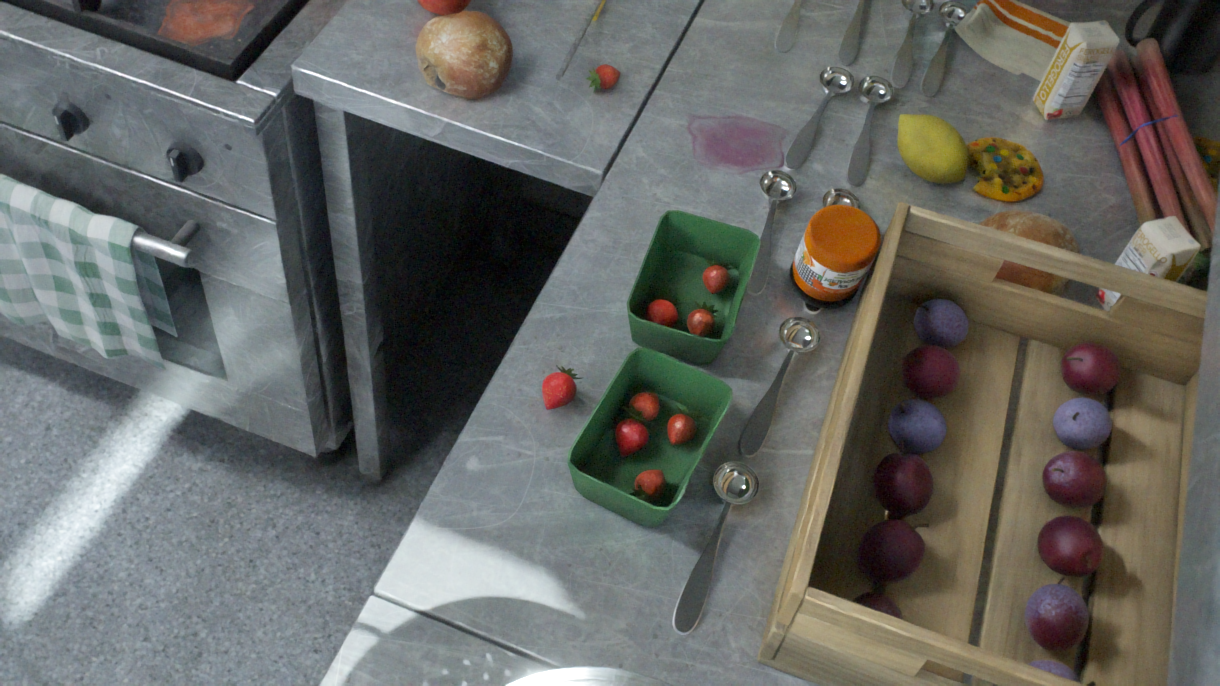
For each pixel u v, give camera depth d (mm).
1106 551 989
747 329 1113
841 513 990
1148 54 1305
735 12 1396
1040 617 912
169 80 1301
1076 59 1255
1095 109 1339
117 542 1909
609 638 919
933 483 1015
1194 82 1380
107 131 1403
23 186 1468
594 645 914
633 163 1234
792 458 1030
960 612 945
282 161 1367
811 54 1360
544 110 1271
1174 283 1024
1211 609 390
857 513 991
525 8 1370
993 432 1052
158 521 1936
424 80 1284
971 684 918
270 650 1821
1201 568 403
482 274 2301
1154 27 1384
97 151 1440
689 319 1088
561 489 994
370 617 914
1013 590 960
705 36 1366
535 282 2299
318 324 1635
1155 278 1026
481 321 2231
